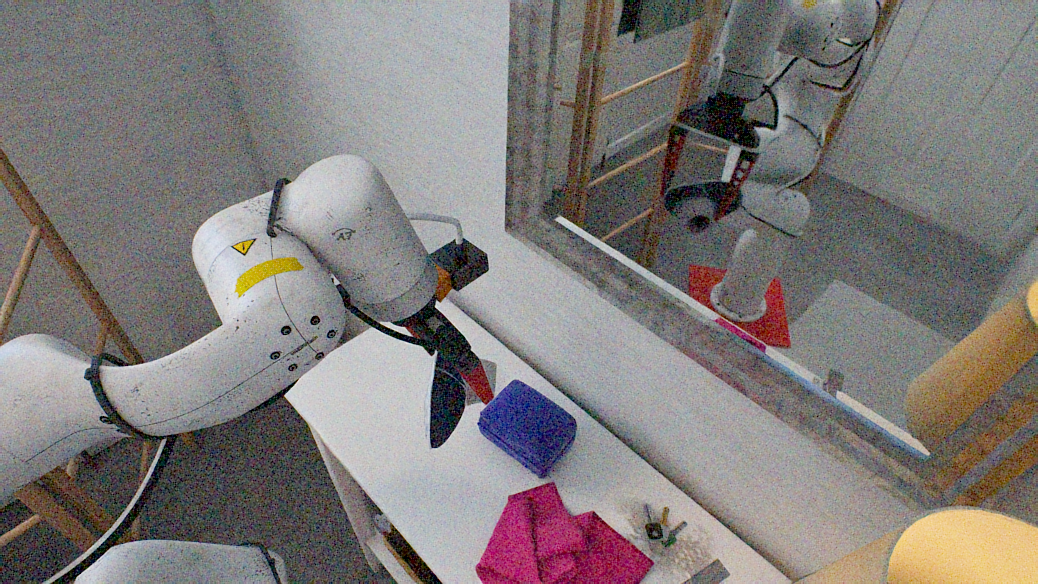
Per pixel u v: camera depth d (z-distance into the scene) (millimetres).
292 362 385
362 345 1028
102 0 1182
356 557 1540
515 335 1046
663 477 877
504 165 826
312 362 400
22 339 373
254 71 1315
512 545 775
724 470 807
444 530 806
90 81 1239
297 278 379
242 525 1586
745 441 747
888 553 393
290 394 950
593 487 860
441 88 844
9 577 1470
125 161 1370
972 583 491
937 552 487
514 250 914
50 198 1300
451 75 812
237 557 613
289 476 1690
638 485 866
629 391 877
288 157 1428
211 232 414
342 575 1507
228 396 370
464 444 901
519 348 1059
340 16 944
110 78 1262
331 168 428
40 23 1132
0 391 350
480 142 840
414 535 800
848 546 707
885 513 642
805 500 721
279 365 380
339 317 397
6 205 1248
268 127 1425
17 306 1367
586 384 955
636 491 859
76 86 1226
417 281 487
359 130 1090
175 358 346
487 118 802
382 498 835
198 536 1560
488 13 703
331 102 1117
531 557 755
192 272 1646
